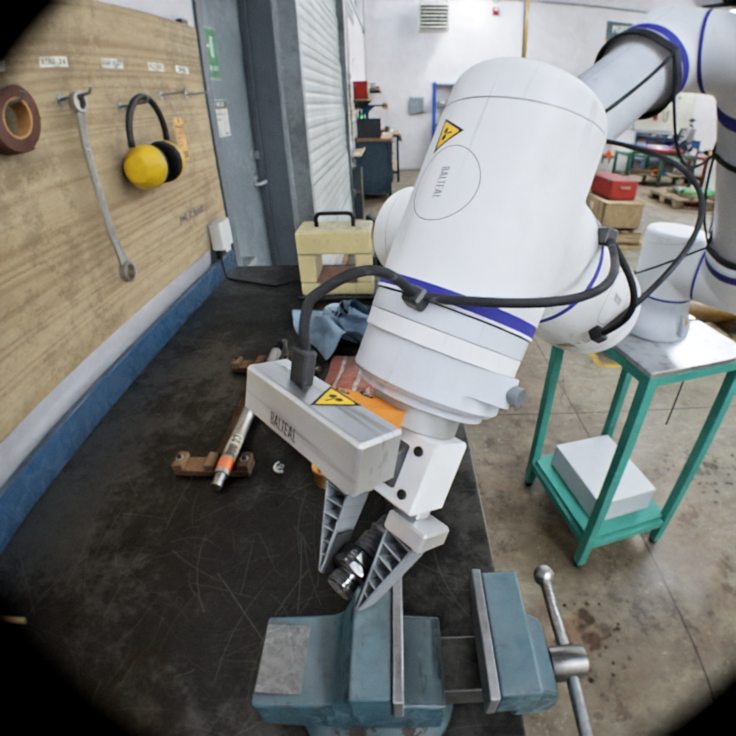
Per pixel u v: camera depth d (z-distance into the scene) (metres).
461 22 7.980
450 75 8.493
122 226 0.794
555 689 0.314
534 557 1.425
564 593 1.303
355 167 5.009
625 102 0.489
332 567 0.280
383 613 0.322
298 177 2.405
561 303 0.196
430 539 0.233
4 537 0.488
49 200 0.597
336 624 0.358
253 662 0.398
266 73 2.002
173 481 0.611
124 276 0.734
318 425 0.177
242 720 0.348
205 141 1.160
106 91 0.714
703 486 1.647
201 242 1.152
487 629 0.307
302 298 1.157
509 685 0.272
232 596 0.461
